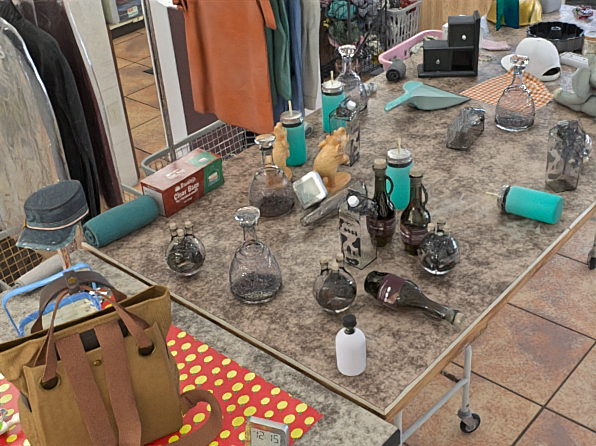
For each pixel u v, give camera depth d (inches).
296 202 96.12
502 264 83.02
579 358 120.63
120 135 166.94
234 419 67.18
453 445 108.35
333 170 95.95
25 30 87.50
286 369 71.89
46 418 59.14
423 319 76.59
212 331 76.98
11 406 70.26
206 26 117.82
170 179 94.92
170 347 75.36
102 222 89.58
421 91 120.28
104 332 58.97
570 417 111.08
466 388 104.59
